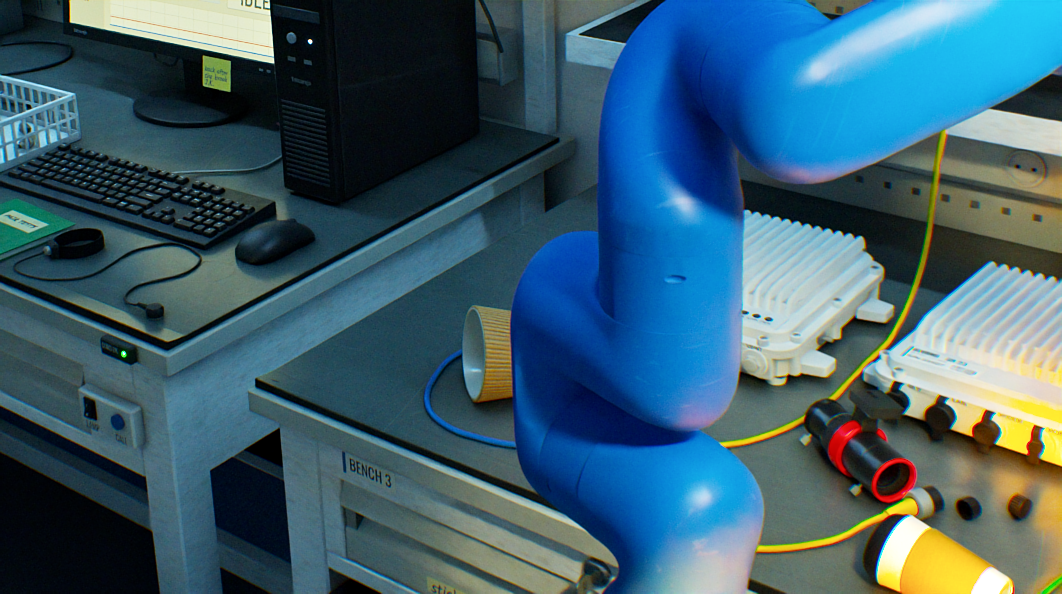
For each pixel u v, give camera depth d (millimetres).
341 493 1810
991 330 1649
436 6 2361
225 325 1995
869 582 1428
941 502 1502
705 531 987
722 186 943
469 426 1717
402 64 2328
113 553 2997
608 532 1027
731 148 960
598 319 993
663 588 1005
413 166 2409
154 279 2109
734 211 945
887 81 839
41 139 2616
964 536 1480
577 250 1045
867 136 850
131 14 2716
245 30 2552
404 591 1783
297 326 2149
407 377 1823
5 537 3070
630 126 951
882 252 2033
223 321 2001
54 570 2960
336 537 1837
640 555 1003
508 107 2614
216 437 2072
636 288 956
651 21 972
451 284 2034
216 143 2557
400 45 2317
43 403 2189
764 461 1616
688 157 941
